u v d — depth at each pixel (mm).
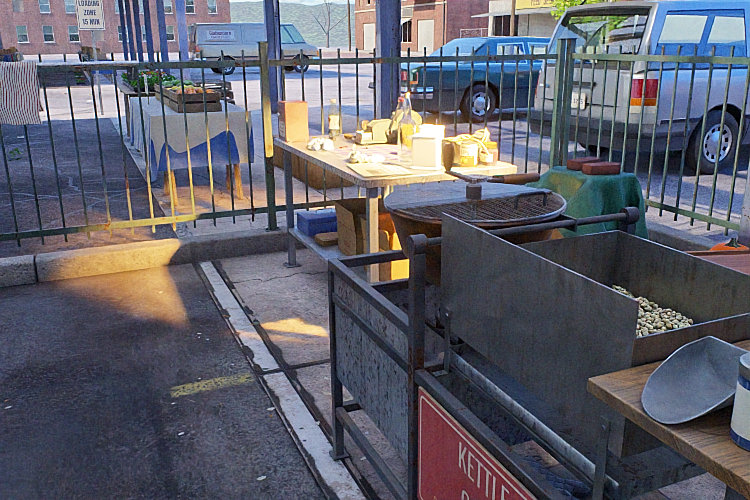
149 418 2542
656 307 1630
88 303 3667
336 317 2131
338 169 3095
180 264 4292
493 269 1356
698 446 827
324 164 3266
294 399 2667
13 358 3037
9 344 3178
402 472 2211
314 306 3597
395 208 1778
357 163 3210
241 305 3634
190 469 2237
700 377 962
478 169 3036
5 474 2220
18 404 2650
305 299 3696
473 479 1385
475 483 1379
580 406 1155
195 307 3597
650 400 911
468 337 1483
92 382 2816
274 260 4355
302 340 3192
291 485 2152
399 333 1689
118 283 3966
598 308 1083
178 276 4074
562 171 4212
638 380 987
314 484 2156
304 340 3192
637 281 1700
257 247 4474
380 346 1795
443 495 1525
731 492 808
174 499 2092
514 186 2051
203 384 2789
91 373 2892
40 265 3980
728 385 960
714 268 1483
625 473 1191
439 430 1503
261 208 4493
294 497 2095
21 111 3647
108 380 2831
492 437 1339
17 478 2200
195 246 4311
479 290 1416
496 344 1380
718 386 956
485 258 1379
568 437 1300
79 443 2388
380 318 1793
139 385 2787
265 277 4045
